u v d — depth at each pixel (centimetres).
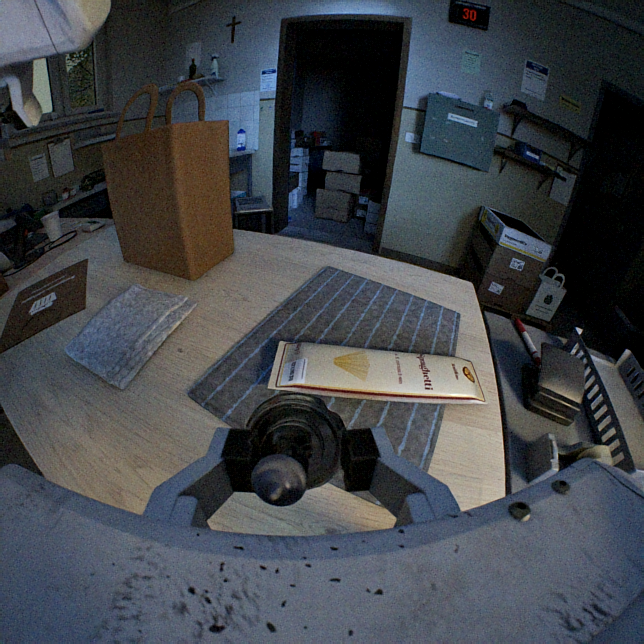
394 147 178.9
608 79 66.9
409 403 31.2
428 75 131.3
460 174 173.5
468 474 24.0
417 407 30.8
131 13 95.2
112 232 71.7
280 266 55.3
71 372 29.2
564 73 82.6
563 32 63.4
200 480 6.3
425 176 185.6
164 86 168.7
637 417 27.7
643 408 27.7
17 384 24.6
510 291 155.8
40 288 44.9
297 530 19.8
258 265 55.2
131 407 27.3
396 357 32.9
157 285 47.7
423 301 48.6
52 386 26.5
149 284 47.9
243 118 195.8
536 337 47.0
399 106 155.8
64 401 25.3
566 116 102.8
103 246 63.0
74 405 25.4
